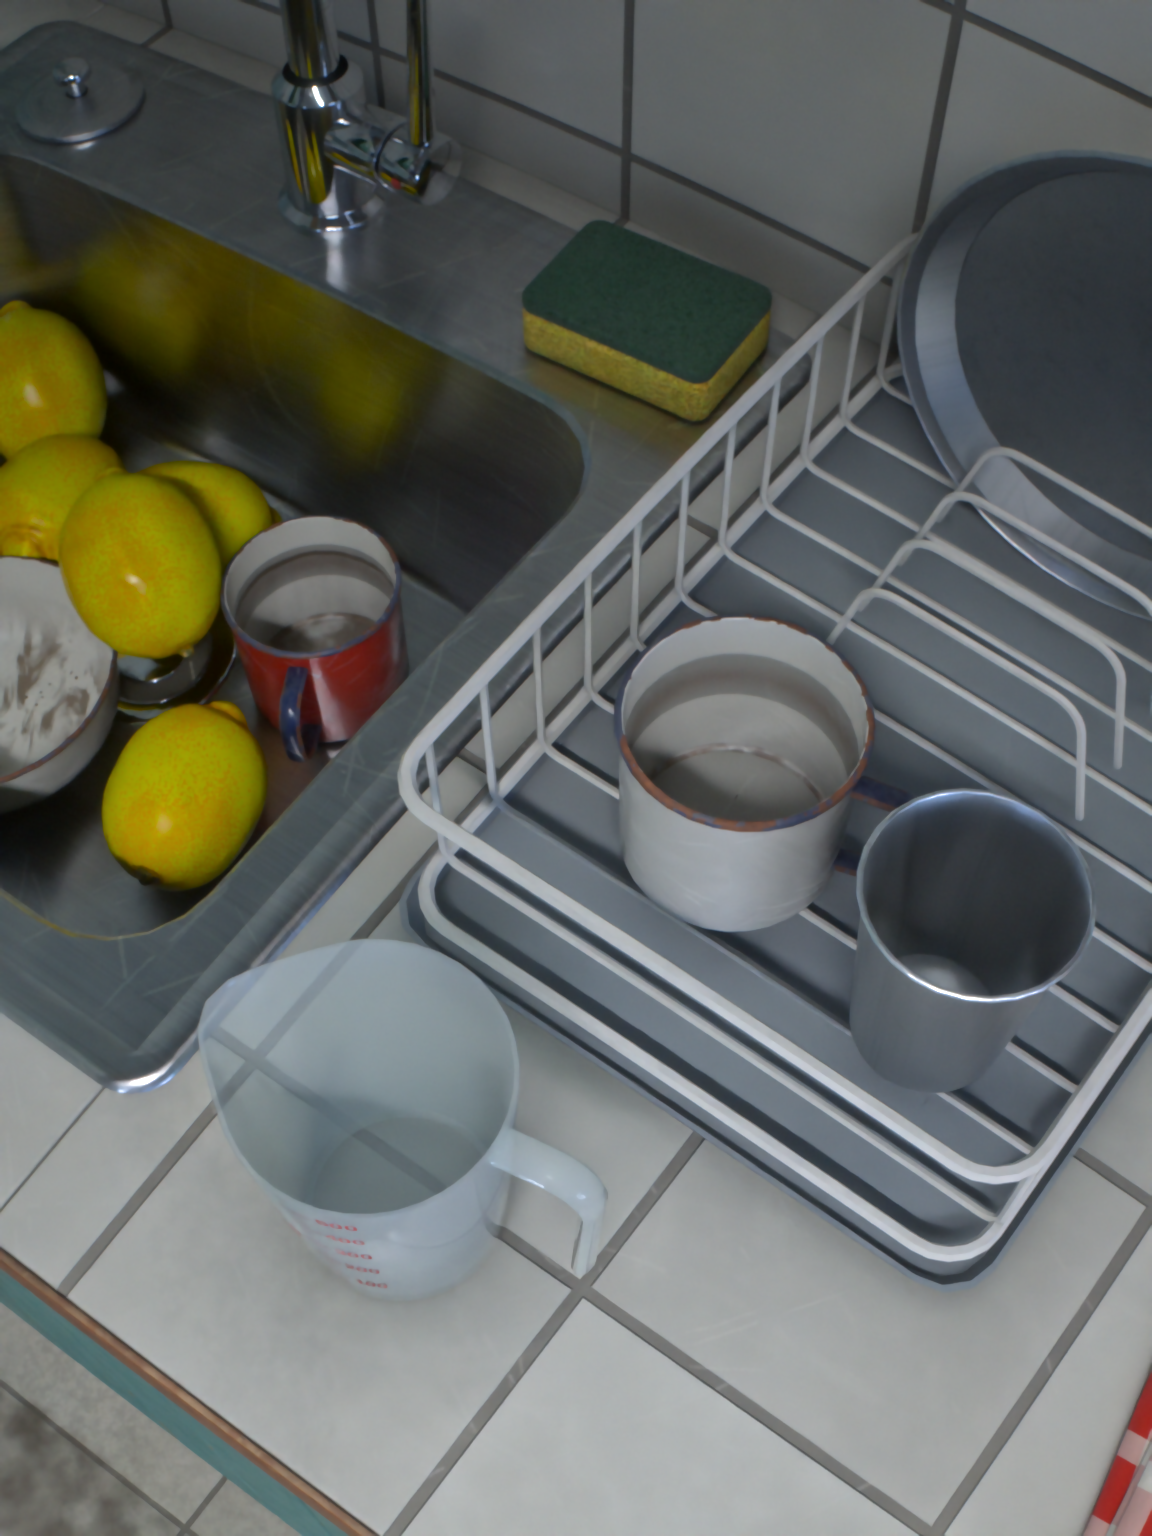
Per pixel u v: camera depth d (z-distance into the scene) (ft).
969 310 2.103
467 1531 2.065
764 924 2.156
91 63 2.675
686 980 1.876
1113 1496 2.070
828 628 2.375
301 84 2.422
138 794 2.678
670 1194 2.172
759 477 2.455
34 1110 2.194
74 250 2.807
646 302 2.405
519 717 2.343
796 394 2.498
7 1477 4.932
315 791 2.303
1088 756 2.328
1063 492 2.264
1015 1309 2.139
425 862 2.241
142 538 2.621
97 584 2.643
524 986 2.159
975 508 2.435
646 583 2.403
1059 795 2.311
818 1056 2.209
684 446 2.460
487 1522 2.068
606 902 2.261
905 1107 2.193
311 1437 2.091
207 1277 2.140
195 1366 2.112
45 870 2.902
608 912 2.257
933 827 1.914
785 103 2.213
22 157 2.652
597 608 2.391
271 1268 2.143
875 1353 2.123
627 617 2.387
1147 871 2.284
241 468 3.093
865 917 1.827
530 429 2.558
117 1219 2.158
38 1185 2.168
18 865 2.904
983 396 2.209
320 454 2.919
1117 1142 2.195
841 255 2.410
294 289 2.585
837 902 2.265
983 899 2.029
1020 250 1.979
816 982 2.235
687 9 2.152
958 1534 2.069
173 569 2.647
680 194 2.483
